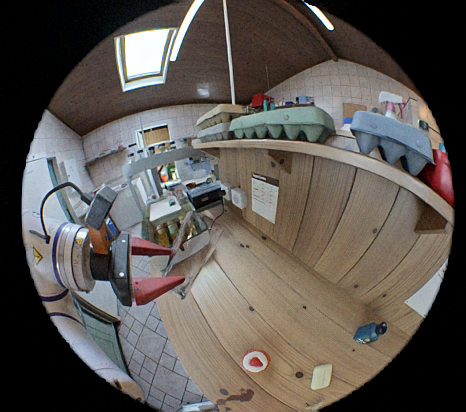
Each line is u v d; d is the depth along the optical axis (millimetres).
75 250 55
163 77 1132
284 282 382
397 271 115
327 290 314
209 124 468
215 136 466
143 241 192
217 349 201
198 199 829
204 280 413
